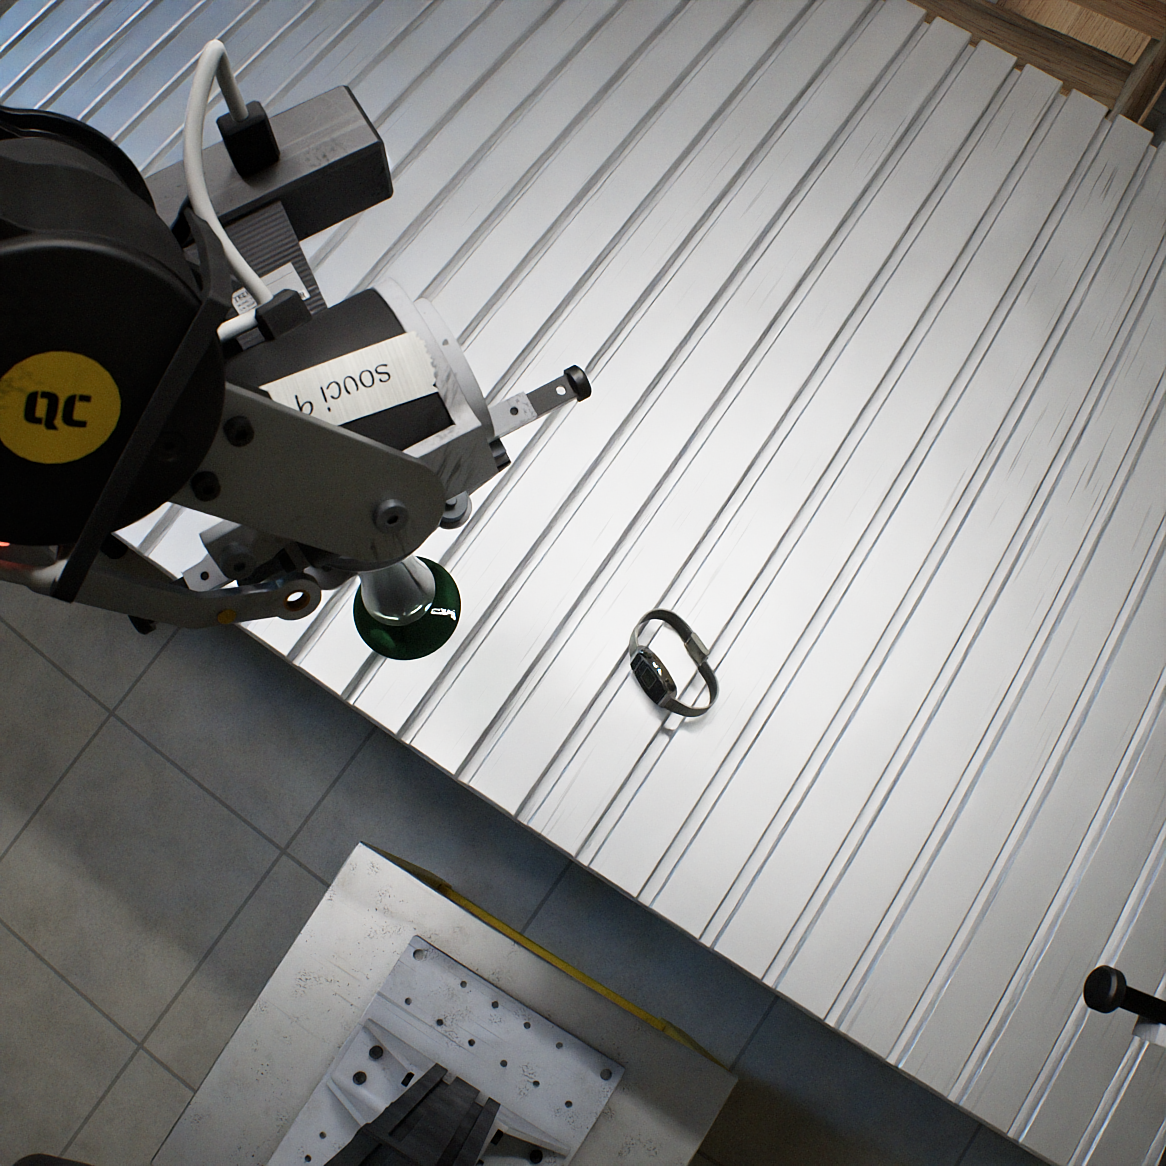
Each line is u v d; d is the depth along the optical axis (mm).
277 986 838
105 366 184
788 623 674
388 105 804
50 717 1378
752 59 823
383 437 243
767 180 783
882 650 682
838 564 687
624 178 782
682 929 615
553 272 754
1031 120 810
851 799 640
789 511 698
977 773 650
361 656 664
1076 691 662
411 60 819
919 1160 1217
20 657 1403
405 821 1344
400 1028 820
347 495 235
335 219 286
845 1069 1253
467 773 654
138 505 205
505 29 830
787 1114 1236
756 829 634
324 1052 822
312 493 230
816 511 699
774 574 697
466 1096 755
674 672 664
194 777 1357
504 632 670
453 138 793
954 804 651
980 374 734
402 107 802
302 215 277
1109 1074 587
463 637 669
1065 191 802
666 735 663
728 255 761
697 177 783
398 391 241
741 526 695
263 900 1309
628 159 788
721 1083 819
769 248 764
